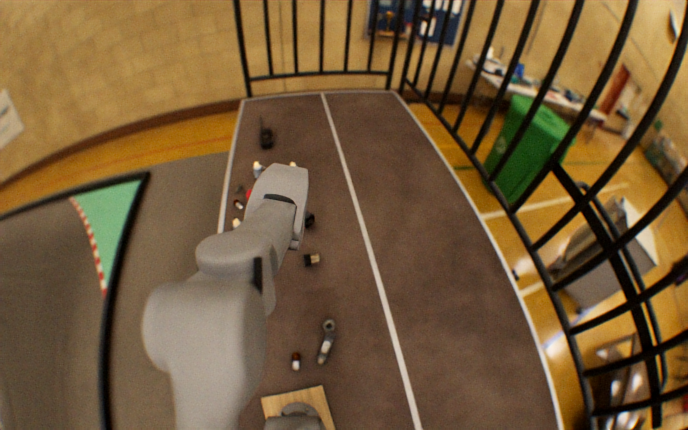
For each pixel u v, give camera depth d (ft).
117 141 7.681
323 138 3.608
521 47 1.726
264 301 0.629
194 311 0.366
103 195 5.816
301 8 6.324
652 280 4.631
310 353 1.844
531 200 6.829
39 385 1.738
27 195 5.441
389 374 1.758
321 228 2.627
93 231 4.971
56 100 5.013
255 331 0.414
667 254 5.461
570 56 8.251
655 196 9.008
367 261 2.418
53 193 5.679
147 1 4.397
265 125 3.772
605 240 1.264
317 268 2.340
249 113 4.004
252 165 3.172
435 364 1.805
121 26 4.594
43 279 3.635
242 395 0.339
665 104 9.406
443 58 8.587
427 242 2.591
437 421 1.479
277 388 1.633
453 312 2.109
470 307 2.137
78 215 5.242
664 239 6.174
